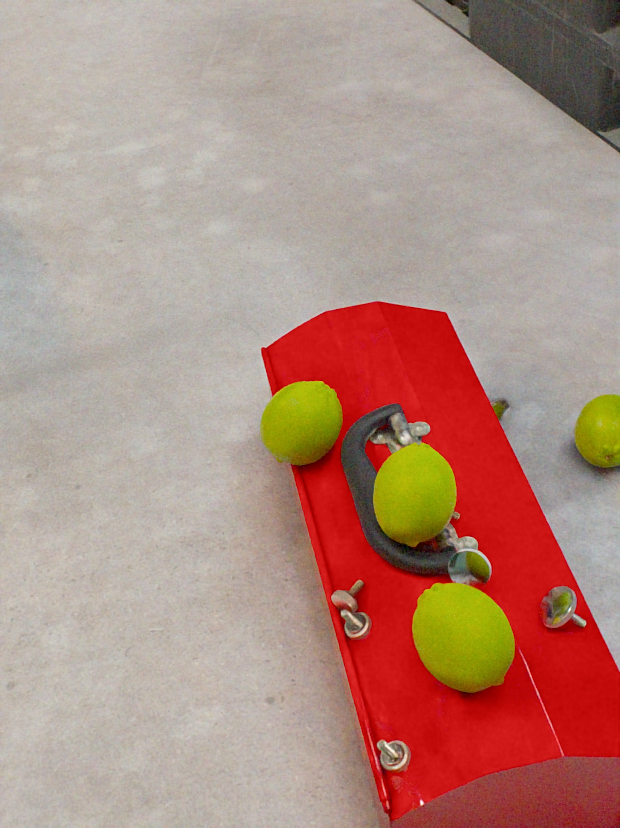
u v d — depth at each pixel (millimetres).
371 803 822
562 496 1023
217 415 1149
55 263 1382
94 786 854
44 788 856
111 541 1036
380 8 1837
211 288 1312
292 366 1041
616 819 773
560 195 1383
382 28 1780
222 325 1258
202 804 834
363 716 768
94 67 1780
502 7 1591
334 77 1673
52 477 1106
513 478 917
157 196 1474
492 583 812
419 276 1289
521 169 1435
